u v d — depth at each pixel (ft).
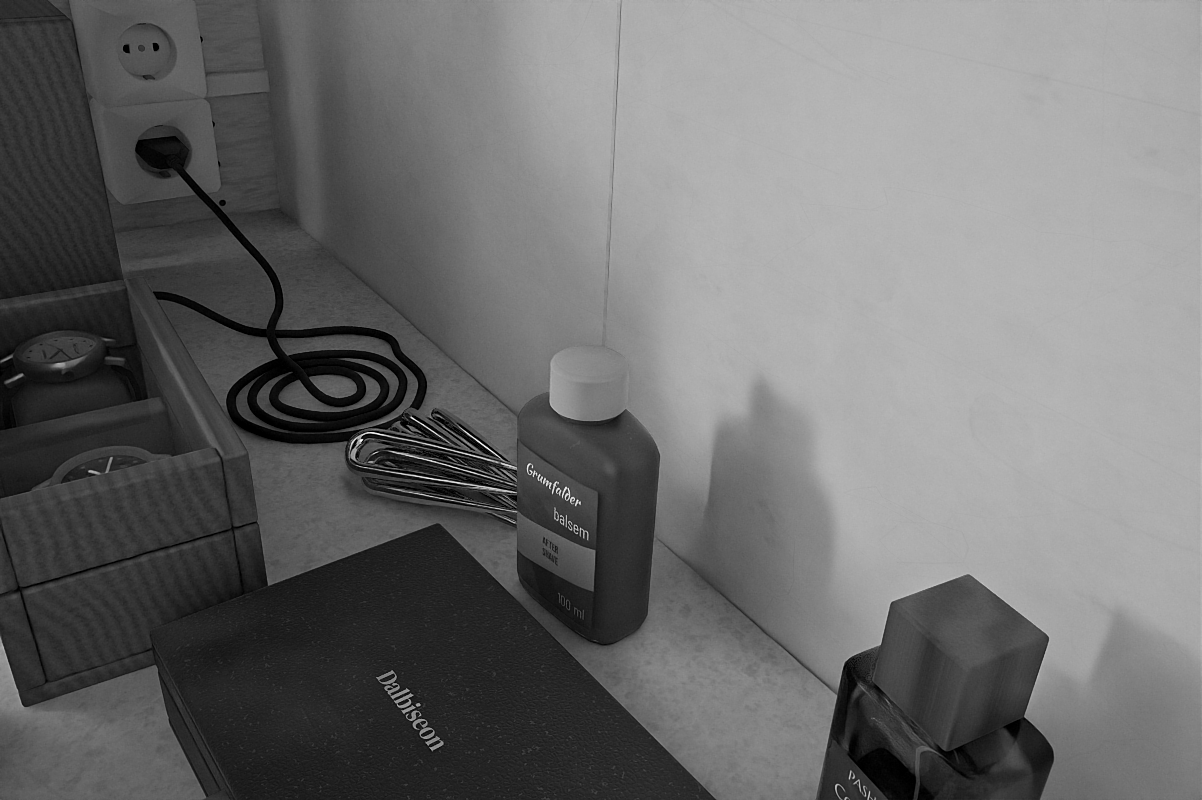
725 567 1.499
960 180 1.003
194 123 2.532
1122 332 0.903
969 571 1.115
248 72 2.654
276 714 1.083
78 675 1.293
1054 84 0.899
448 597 1.254
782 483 1.344
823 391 1.237
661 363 1.508
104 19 2.330
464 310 2.034
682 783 1.026
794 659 1.400
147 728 1.254
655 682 1.353
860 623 1.284
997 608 0.929
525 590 1.503
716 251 1.340
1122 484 0.939
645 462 1.284
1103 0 0.846
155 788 1.179
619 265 1.537
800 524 1.334
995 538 1.075
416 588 1.267
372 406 1.919
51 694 1.283
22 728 1.247
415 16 1.897
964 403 1.066
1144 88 0.836
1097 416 0.943
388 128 2.125
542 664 1.162
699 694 1.338
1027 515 1.034
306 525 1.619
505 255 1.832
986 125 0.965
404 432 1.717
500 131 1.738
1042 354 0.975
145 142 2.510
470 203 1.897
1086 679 1.023
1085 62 0.871
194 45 2.457
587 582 1.351
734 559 1.476
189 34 2.440
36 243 1.811
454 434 1.778
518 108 1.670
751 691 1.346
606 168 1.503
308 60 2.417
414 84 1.971
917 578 1.183
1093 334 0.926
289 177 2.753
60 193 1.798
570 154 1.574
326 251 2.613
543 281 1.741
